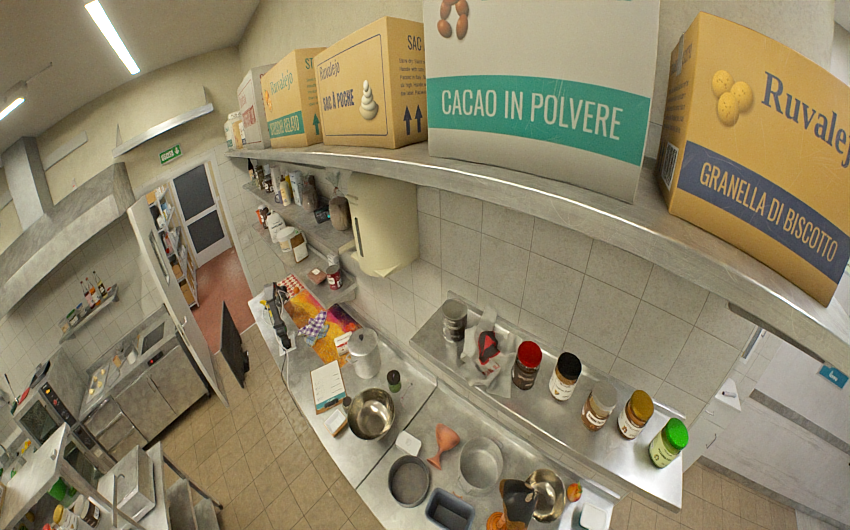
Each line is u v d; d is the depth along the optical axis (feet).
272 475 5.887
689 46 0.582
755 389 2.728
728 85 0.440
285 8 3.938
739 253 0.566
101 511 1.081
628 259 1.872
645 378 2.038
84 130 2.829
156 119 5.140
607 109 0.821
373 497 3.376
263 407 7.605
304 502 5.455
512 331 3.092
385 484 3.537
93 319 4.141
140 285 5.827
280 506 5.262
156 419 5.477
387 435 4.185
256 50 5.666
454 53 1.153
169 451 5.556
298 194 5.305
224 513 4.717
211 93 6.610
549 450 3.488
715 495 3.373
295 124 2.706
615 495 2.694
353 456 3.882
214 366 8.129
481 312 3.351
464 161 1.403
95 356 4.225
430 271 3.881
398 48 1.541
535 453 3.617
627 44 0.654
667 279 1.635
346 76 1.880
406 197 3.276
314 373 5.187
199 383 6.991
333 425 4.236
